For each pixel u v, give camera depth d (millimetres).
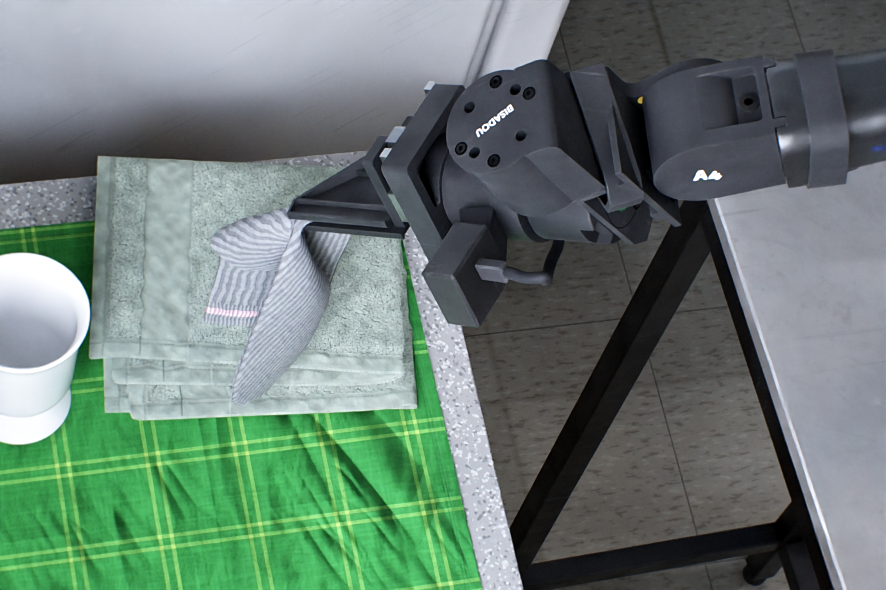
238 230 1433
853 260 1658
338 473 1551
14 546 1489
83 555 1495
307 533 1528
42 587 1480
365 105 1814
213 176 1615
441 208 1344
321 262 1493
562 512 2572
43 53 1657
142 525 1511
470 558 1539
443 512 1551
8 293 1475
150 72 1708
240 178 1618
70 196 1614
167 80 1723
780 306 1630
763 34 2921
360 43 1732
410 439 1572
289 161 1657
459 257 1287
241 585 1503
